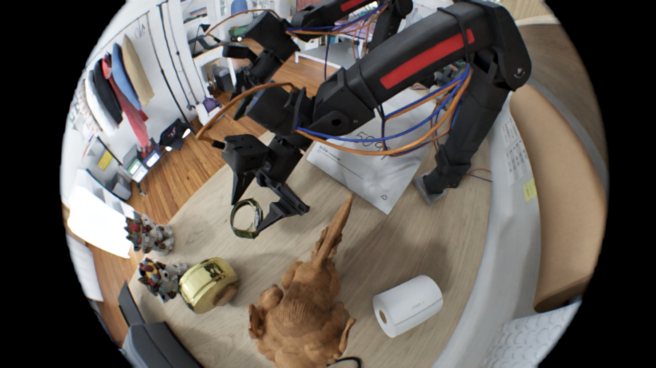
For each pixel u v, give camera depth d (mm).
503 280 218
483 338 145
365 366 195
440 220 385
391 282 300
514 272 198
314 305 127
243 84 317
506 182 407
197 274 166
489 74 119
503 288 201
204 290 157
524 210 264
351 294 282
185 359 96
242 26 3439
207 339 172
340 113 184
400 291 236
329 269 236
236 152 154
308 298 144
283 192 250
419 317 193
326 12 213
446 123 626
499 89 126
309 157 418
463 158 264
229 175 377
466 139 221
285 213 219
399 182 363
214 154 1407
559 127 66
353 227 354
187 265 246
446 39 99
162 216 999
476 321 205
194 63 1212
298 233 333
